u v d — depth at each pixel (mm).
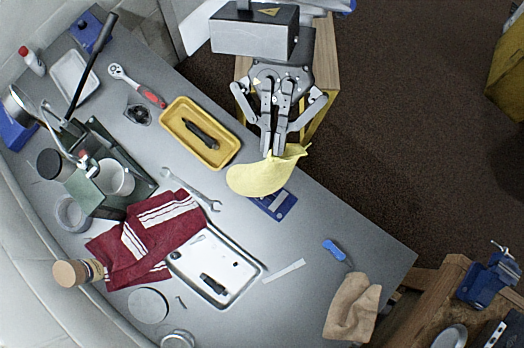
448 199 1573
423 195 1598
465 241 1435
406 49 2057
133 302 621
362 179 1662
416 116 1828
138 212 730
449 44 2088
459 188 1598
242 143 848
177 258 678
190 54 2027
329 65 1020
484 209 1515
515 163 1636
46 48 995
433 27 2157
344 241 723
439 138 1756
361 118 1829
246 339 602
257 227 746
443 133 1770
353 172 1682
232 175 515
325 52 1042
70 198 721
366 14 2190
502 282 514
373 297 604
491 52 2068
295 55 353
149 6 1445
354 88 1919
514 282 497
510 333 480
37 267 508
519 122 1780
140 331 598
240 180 489
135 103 898
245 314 637
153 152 833
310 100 376
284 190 745
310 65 371
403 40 2091
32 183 770
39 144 831
